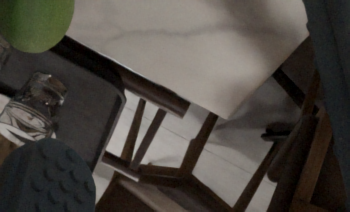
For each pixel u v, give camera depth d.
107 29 0.471
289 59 2.019
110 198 2.414
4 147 3.039
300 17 0.364
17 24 0.406
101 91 0.874
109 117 0.946
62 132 1.106
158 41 0.455
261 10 0.373
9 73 0.959
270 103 2.324
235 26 0.398
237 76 0.452
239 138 2.707
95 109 0.944
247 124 2.556
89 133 1.052
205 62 0.454
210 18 0.402
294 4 0.356
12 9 0.397
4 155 3.053
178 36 0.437
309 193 1.233
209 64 0.454
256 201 3.319
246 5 0.375
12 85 1.000
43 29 0.410
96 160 1.120
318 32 0.083
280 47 0.398
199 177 3.355
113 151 3.563
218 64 0.449
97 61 0.829
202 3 0.391
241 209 2.419
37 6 0.388
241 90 0.468
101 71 0.800
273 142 2.604
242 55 0.425
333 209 1.249
